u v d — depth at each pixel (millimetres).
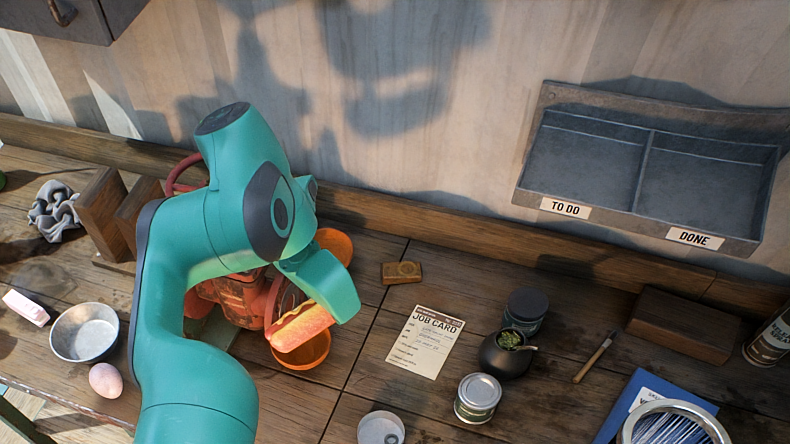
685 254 1050
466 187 1160
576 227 1137
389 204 1194
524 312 1070
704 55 809
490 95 976
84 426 1929
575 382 1068
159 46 1136
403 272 1194
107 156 1418
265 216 608
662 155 884
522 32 855
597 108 880
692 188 851
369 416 1064
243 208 600
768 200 793
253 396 543
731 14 771
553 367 1090
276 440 1085
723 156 864
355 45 973
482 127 1035
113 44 1151
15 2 878
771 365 1041
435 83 987
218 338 1183
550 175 888
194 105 1253
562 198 831
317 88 1099
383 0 879
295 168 1272
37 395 1218
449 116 1042
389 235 1267
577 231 1144
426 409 1080
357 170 1207
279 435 1089
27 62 1285
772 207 949
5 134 1498
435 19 891
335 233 1223
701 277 1043
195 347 531
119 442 1890
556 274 1179
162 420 495
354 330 1171
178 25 1094
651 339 1084
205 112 1258
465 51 930
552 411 1053
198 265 650
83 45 1224
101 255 1281
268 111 1150
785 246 996
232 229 609
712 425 699
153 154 1347
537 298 1080
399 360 1129
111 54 1181
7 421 1824
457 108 1022
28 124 1426
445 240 1218
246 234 607
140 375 560
